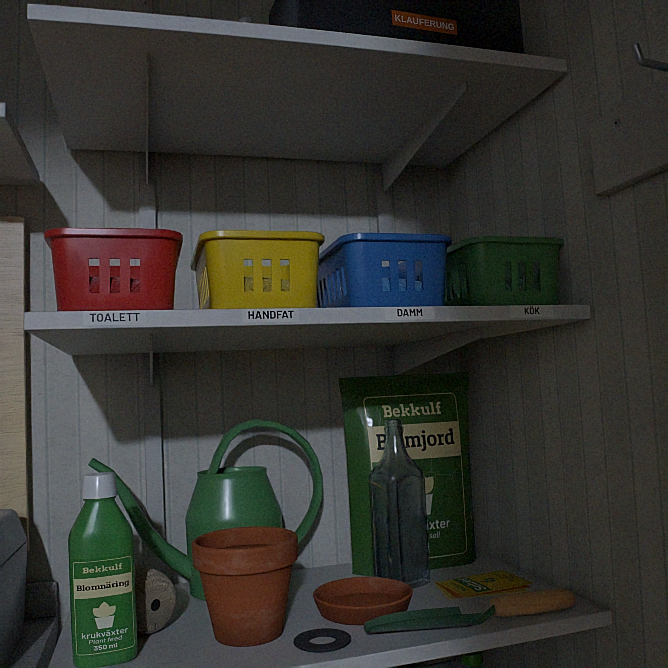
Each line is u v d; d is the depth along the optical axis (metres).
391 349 1.107
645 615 0.721
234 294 0.689
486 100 0.896
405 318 0.723
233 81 0.806
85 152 1.013
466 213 1.117
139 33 0.685
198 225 1.051
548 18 0.870
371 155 1.092
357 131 0.986
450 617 0.708
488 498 1.065
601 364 0.790
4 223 0.942
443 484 0.991
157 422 0.991
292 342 0.929
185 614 0.829
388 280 0.751
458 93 0.853
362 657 0.674
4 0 1.000
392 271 0.740
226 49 0.729
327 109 0.903
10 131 0.772
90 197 1.009
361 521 0.975
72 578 0.669
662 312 0.692
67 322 0.626
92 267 0.826
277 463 1.049
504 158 0.993
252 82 0.812
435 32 0.800
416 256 0.748
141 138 0.968
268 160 1.094
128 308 0.659
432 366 1.140
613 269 0.765
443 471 0.994
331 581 0.864
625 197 0.741
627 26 0.726
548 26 0.871
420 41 0.764
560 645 0.877
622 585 0.758
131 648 0.680
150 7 1.050
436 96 0.877
